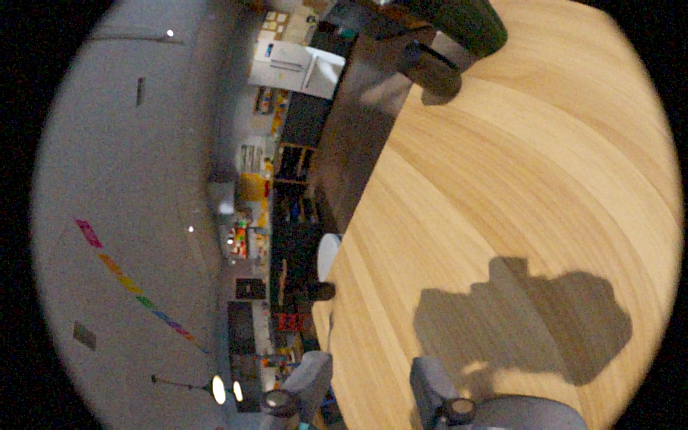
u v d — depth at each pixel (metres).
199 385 1.766
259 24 2.072
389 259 0.263
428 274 0.198
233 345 3.775
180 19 0.524
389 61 1.690
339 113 3.002
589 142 0.052
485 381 0.107
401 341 0.221
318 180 3.762
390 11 1.023
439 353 0.165
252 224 5.559
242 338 4.050
